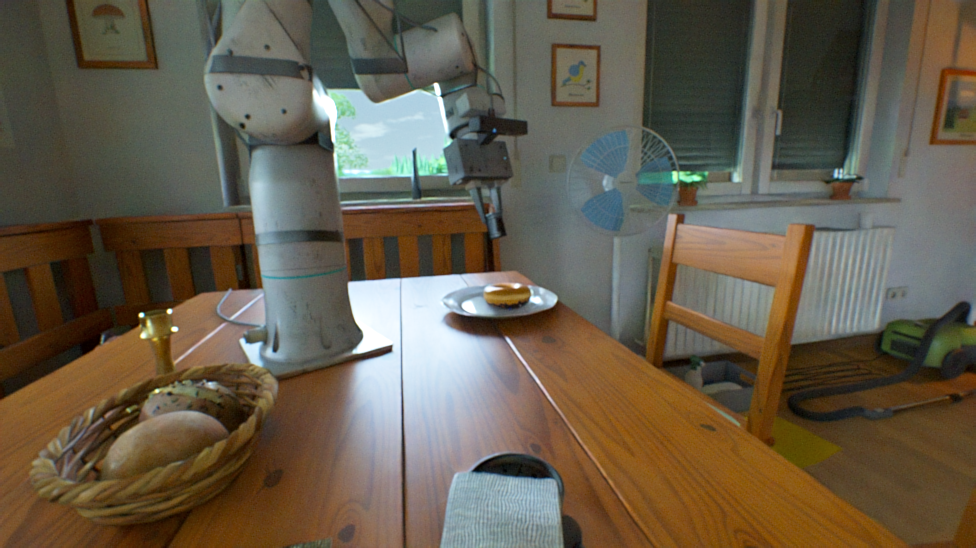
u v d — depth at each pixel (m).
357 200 1.807
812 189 2.222
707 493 0.321
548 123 1.762
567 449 0.382
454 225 1.669
